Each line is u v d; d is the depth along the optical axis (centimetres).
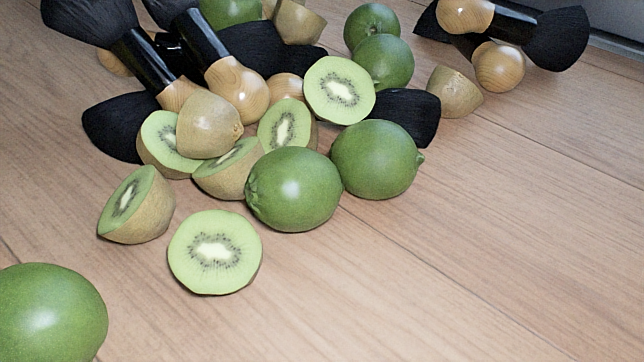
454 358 25.9
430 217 33.7
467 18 43.4
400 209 34.1
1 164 36.0
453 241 32.1
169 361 25.2
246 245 26.7
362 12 45.2
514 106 44.7
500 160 38.7
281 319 27.3
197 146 30.3
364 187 31.7
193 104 30.0
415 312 27.9
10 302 20.7
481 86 47.1
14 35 51.2
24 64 46.8
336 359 25.6
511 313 28.1
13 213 32.4
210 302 27.9
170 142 33.1
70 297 22.2
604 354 26.4
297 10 39.6
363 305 28.2
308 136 34.0
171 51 38.1
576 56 45.1
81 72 46.1
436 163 38.1
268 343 26.1
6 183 34.5
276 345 26.1
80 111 41.4
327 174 28.9
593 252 31.9
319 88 33.8
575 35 44.4
